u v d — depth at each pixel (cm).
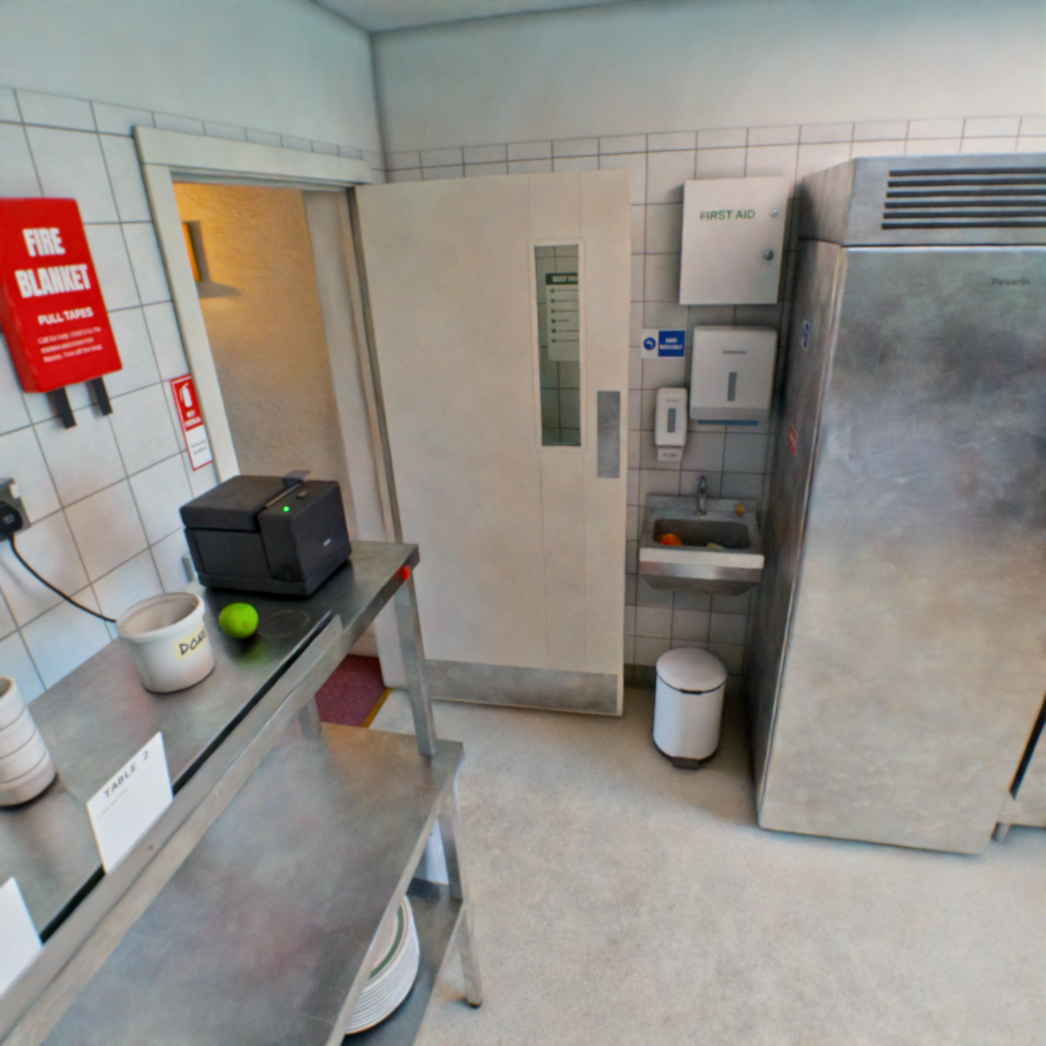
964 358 138.8
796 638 176.7
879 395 146.0
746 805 222.4
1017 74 170.2
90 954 49.5
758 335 202.1
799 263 191.9
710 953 176.9
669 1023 161.1
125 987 88.9
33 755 61.9
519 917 189.4
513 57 196.0
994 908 182.7
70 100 104.9
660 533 239.0
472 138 208.4
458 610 257.8
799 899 189.8
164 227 125.4
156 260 126.0
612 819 220.0
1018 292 131.2
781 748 193.3
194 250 244.7
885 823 196.6
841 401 148.4
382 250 204.1
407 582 111.5
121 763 66.7
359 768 126.3
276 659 82.7
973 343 137.1
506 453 225.5
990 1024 155.2
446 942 137.7
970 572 158.2
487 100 202.7
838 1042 154.5
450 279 204.0
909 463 150.7
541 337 230.5
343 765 127.2
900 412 146.5
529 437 221.5
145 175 120.5
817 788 196.6
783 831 211.9
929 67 174.2
